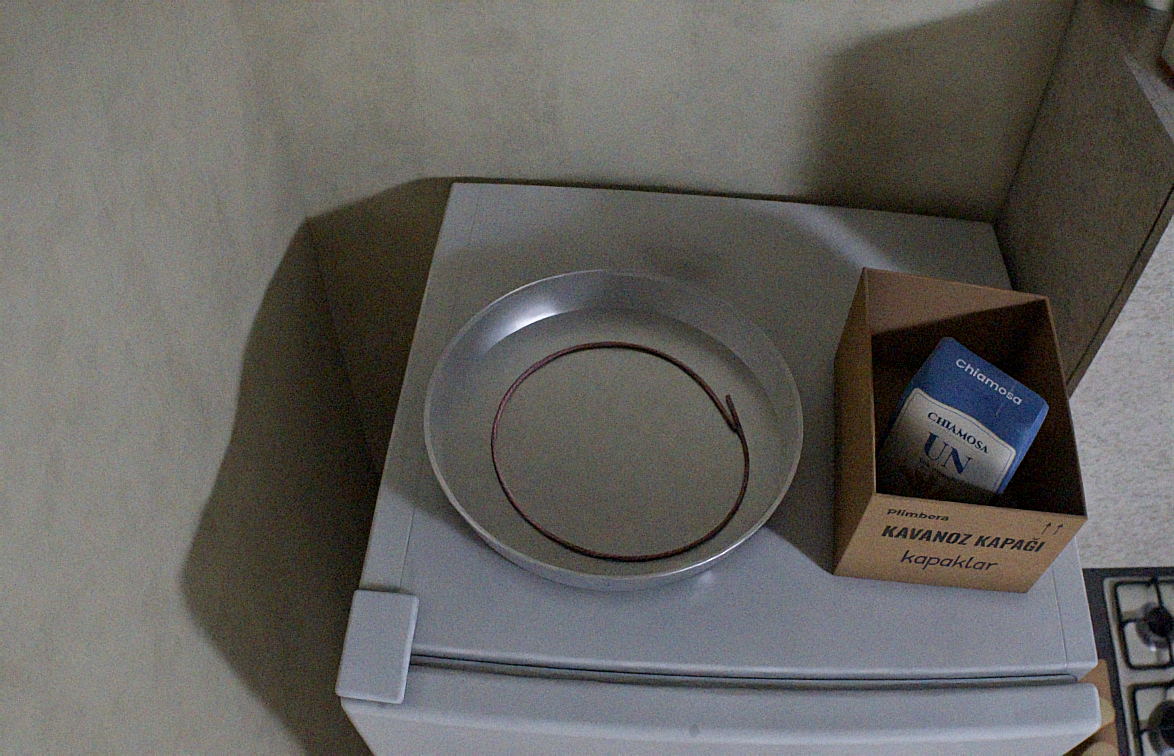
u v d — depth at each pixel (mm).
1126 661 1689
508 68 1081
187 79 865
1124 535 1171
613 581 805
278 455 1233
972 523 743
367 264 1355
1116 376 914
